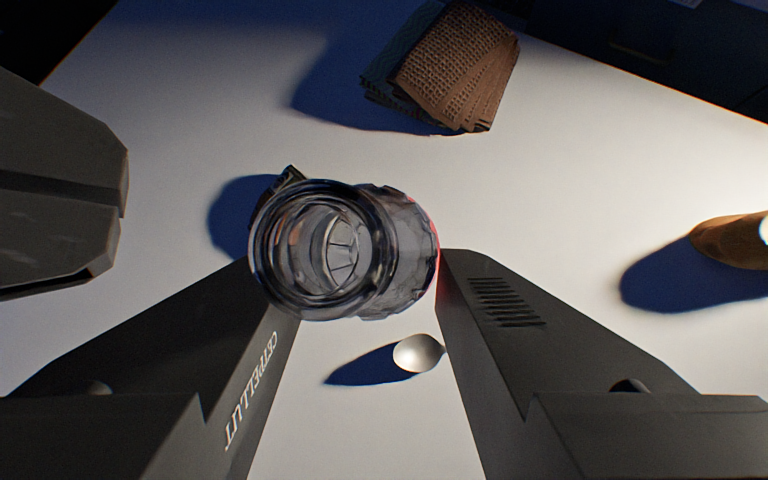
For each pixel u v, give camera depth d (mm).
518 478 54
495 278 97
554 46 495
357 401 387
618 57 628
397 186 454
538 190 439
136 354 64
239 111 502
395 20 528
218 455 54
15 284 63
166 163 487
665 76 614
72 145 72
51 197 68
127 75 535
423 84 438
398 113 483
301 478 370
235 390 60
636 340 384
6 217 64
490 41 458
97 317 434
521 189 441
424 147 466
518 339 71
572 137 455
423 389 385
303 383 396
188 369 60
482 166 453
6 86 67
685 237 411
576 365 64
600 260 410
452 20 457
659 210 421
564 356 67
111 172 75
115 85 531
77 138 72
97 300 440
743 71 545
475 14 457
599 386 60
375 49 516
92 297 441
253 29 542
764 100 565
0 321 441
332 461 372
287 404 391
